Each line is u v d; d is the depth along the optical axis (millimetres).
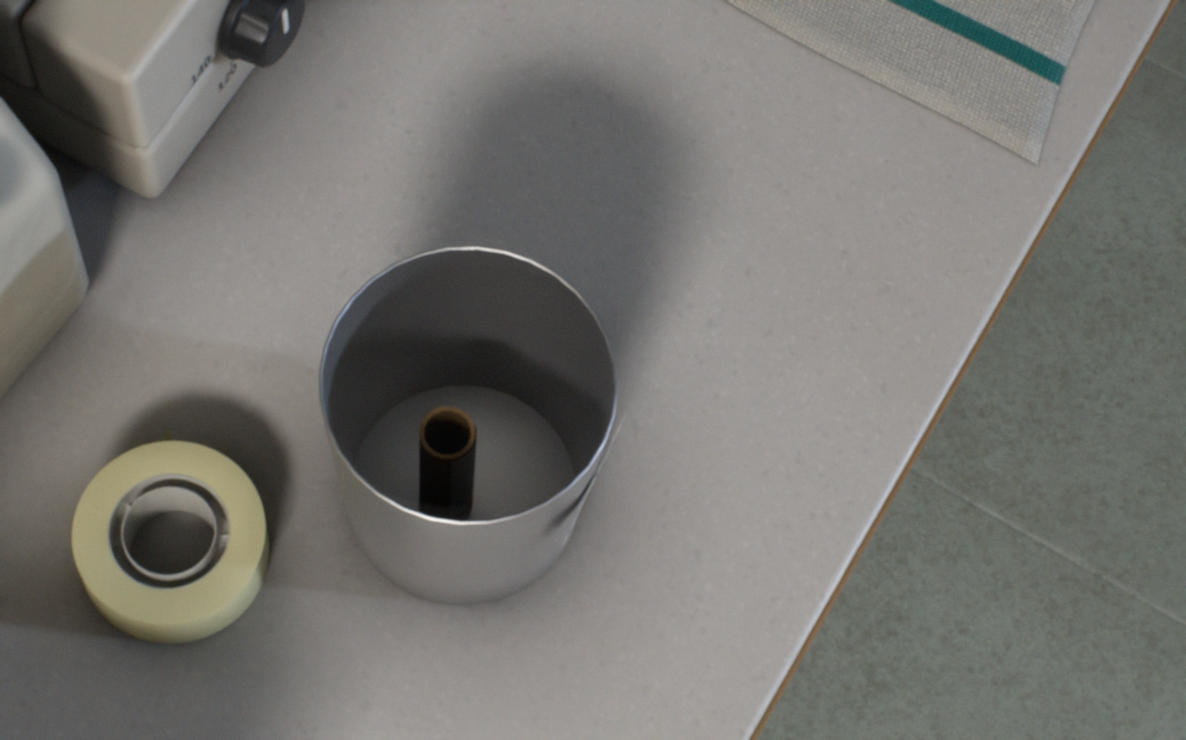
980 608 1658
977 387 1725
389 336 676
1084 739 1625
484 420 717
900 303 744
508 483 709
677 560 705
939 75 777
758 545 709
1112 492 1699
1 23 675
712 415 725
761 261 747
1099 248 1777
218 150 750
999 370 1732
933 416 731
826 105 771
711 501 713
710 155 761
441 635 691
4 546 693
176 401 715
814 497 716
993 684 1636
